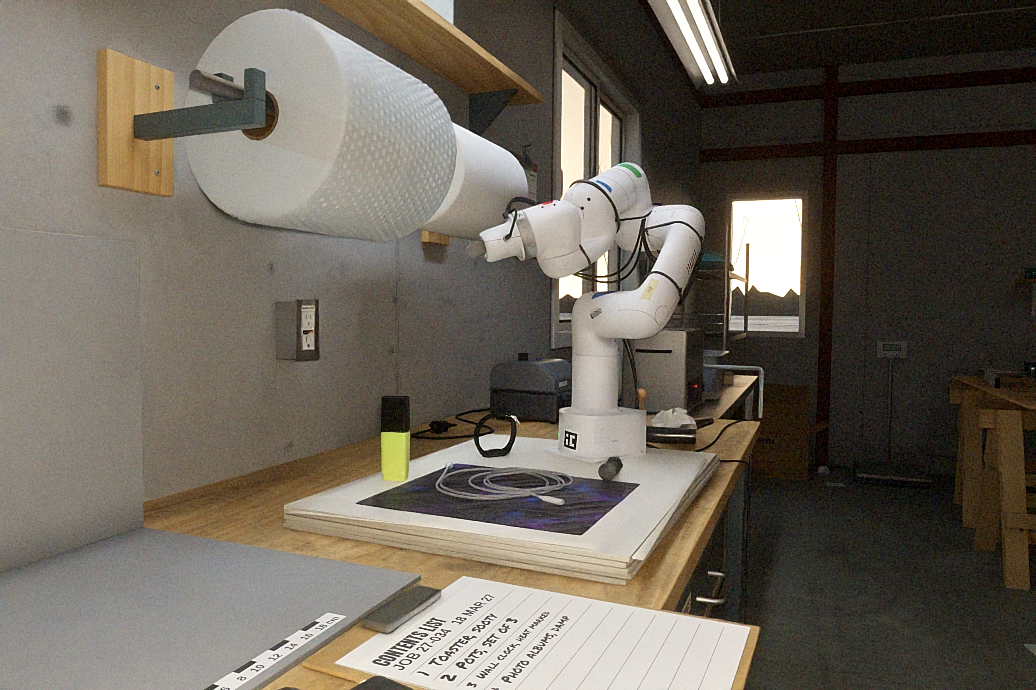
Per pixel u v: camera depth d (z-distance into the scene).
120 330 0.863
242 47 0.965
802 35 4.684
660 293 1.177
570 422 1.236
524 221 1.135
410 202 1.120
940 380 5.110
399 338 1.677
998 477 3.324
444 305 1.874
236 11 1.180
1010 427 3.148
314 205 0.957
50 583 0.709
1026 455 4.922
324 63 0.915
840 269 5.334
